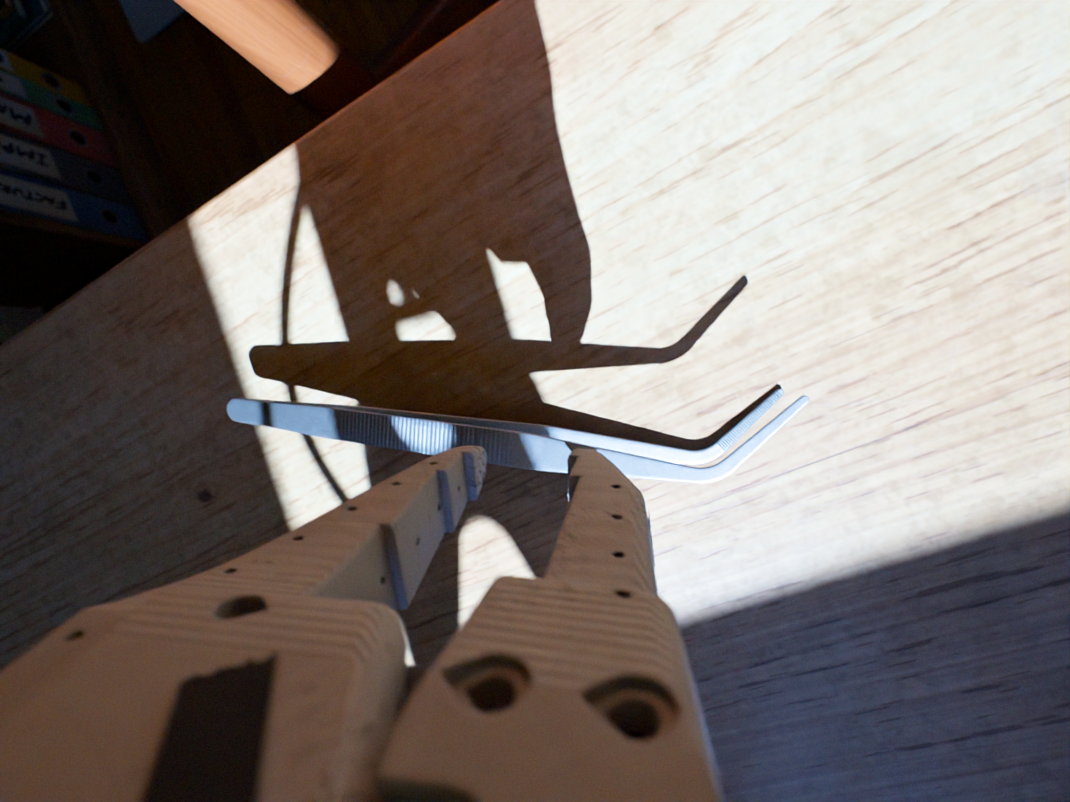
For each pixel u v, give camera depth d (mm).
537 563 147
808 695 132
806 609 130
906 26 114
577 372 139
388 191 147
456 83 139
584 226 135
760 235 125
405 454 154
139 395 176
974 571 120
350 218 151
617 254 133
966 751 124
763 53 121
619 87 129
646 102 128
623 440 134
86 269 940
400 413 143
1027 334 114
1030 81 109
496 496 148
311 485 163
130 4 1032
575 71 132
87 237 868
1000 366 115
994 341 115
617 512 81
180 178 1070
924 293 118
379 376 153
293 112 993
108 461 182
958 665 123
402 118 144
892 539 124
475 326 145
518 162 137
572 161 134
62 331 182
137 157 1021
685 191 128
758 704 135
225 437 169
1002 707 122
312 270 155
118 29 1073
